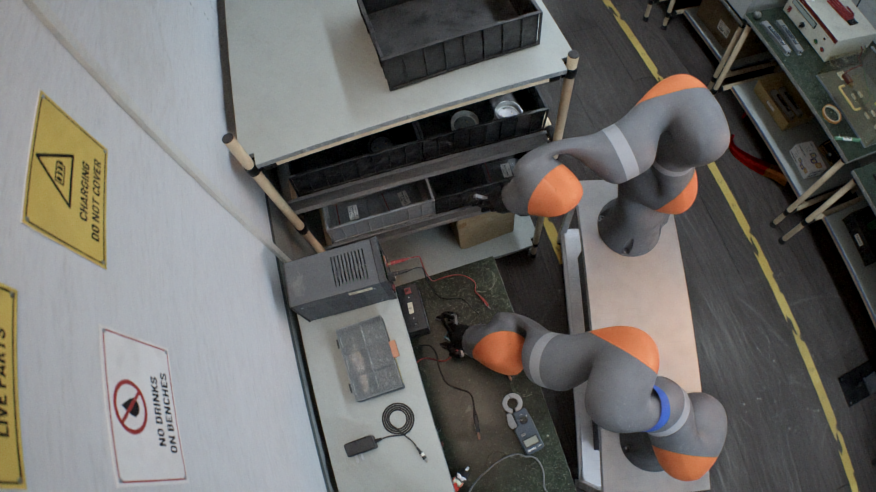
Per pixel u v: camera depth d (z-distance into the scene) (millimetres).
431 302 1700
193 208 964
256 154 1222
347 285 1236
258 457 887
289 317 1378
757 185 2521
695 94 1080
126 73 806
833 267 2302
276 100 1280
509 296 2445
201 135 1114
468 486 1469
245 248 1201
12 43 495
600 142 1139
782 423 2063
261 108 1275
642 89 2816
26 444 381
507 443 1506
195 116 1106
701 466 1154
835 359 2131
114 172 699
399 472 1207
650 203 1500
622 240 1770
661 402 1045
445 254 2366
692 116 1075
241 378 941
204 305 887
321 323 1372
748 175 2548
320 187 1556
